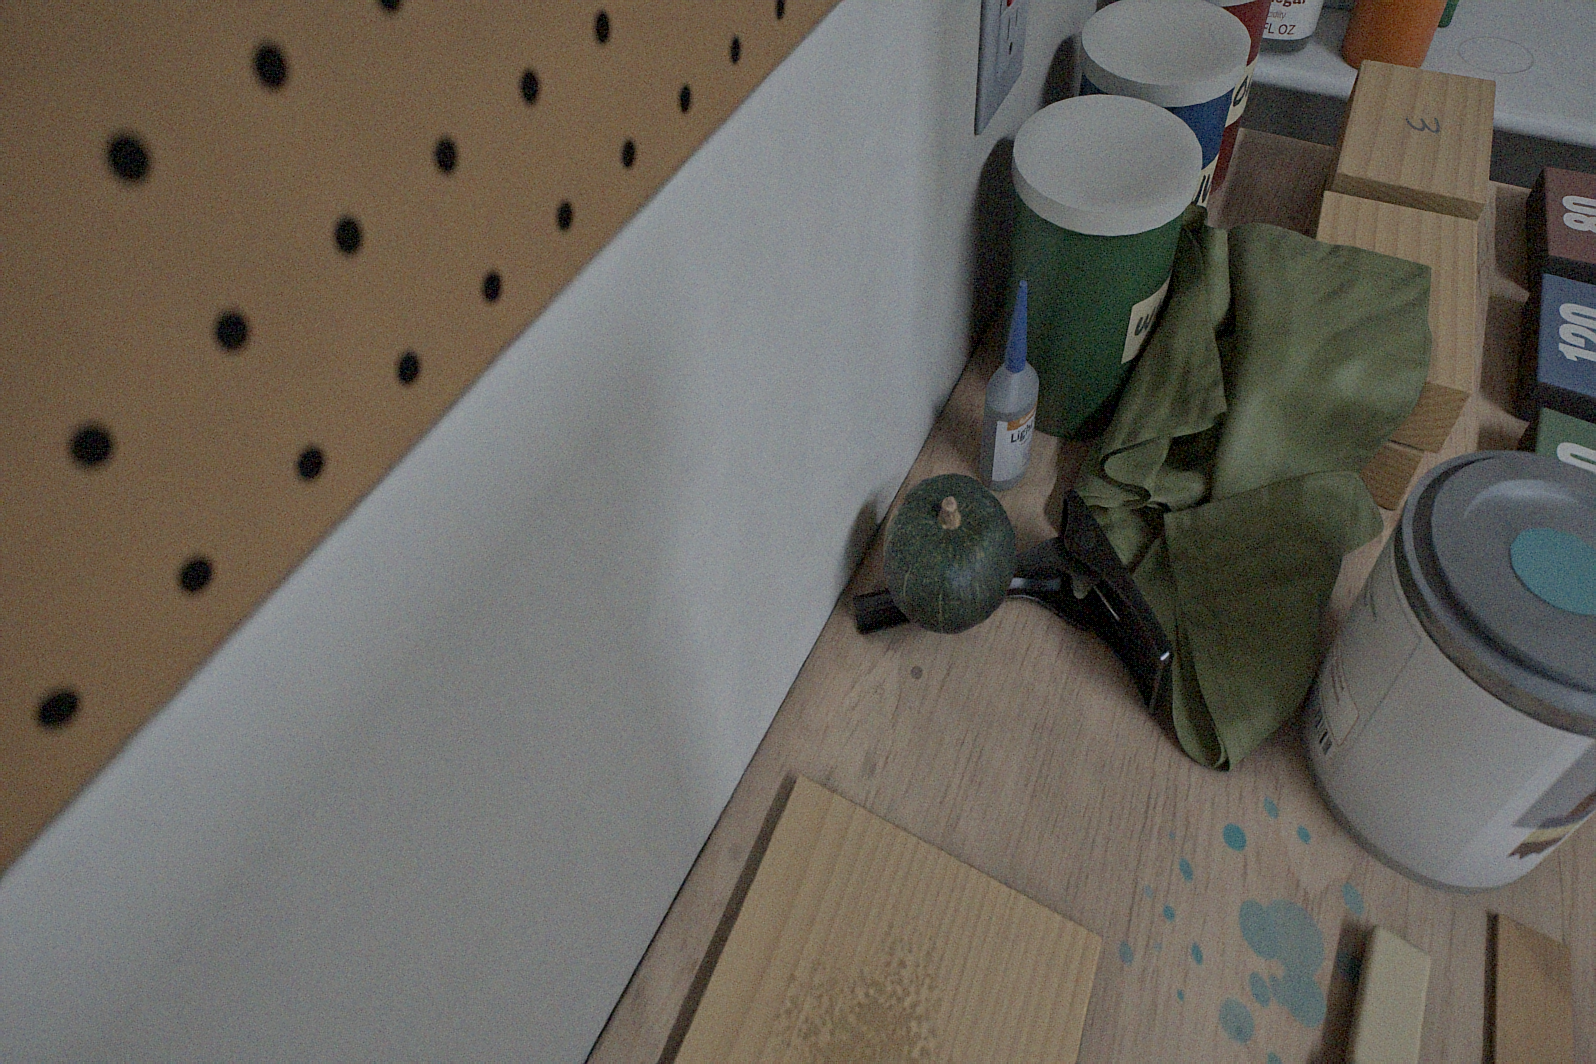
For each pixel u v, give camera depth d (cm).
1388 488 49.1
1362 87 61.1
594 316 25.2
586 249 21.1
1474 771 33.1
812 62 31.9
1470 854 35.8
